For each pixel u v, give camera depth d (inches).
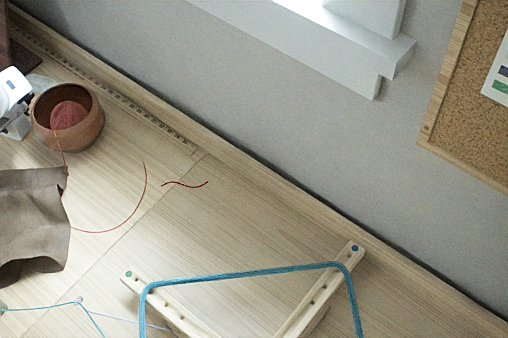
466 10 23.96
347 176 41.14
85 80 56.33
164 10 41.59
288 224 46.80
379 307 42.72
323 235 46.14
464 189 33.44
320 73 34.78
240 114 45.19
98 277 44.97
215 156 50.42
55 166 50.89
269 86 39.56
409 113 31.98
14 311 43.70
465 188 33.31
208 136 48.53
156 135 52.26
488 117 27.66
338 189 43.32
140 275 42.44
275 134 43.76
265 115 42.73
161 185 49.22
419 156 34.09
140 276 42.40
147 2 42.37
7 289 44.71
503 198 31.70
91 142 49.90
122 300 43.86
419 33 27.41
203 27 39.77
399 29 27.92
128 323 42.86
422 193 36.52
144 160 50.82
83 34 54.58
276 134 43.66
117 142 52.03
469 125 28.91
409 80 30.14
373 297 43.16
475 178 32.11
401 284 43.62
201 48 41.97
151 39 46.13
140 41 47.67
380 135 35.18
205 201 48.30
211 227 46.95
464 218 35.41
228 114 46.53
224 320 42.70
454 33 25.24
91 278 44.94
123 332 42.50
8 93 43.11
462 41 25.27
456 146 30.66
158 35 44.88
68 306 43.76
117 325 42.81
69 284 44.74
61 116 49.12
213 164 50.28
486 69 25.70
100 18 49.61
